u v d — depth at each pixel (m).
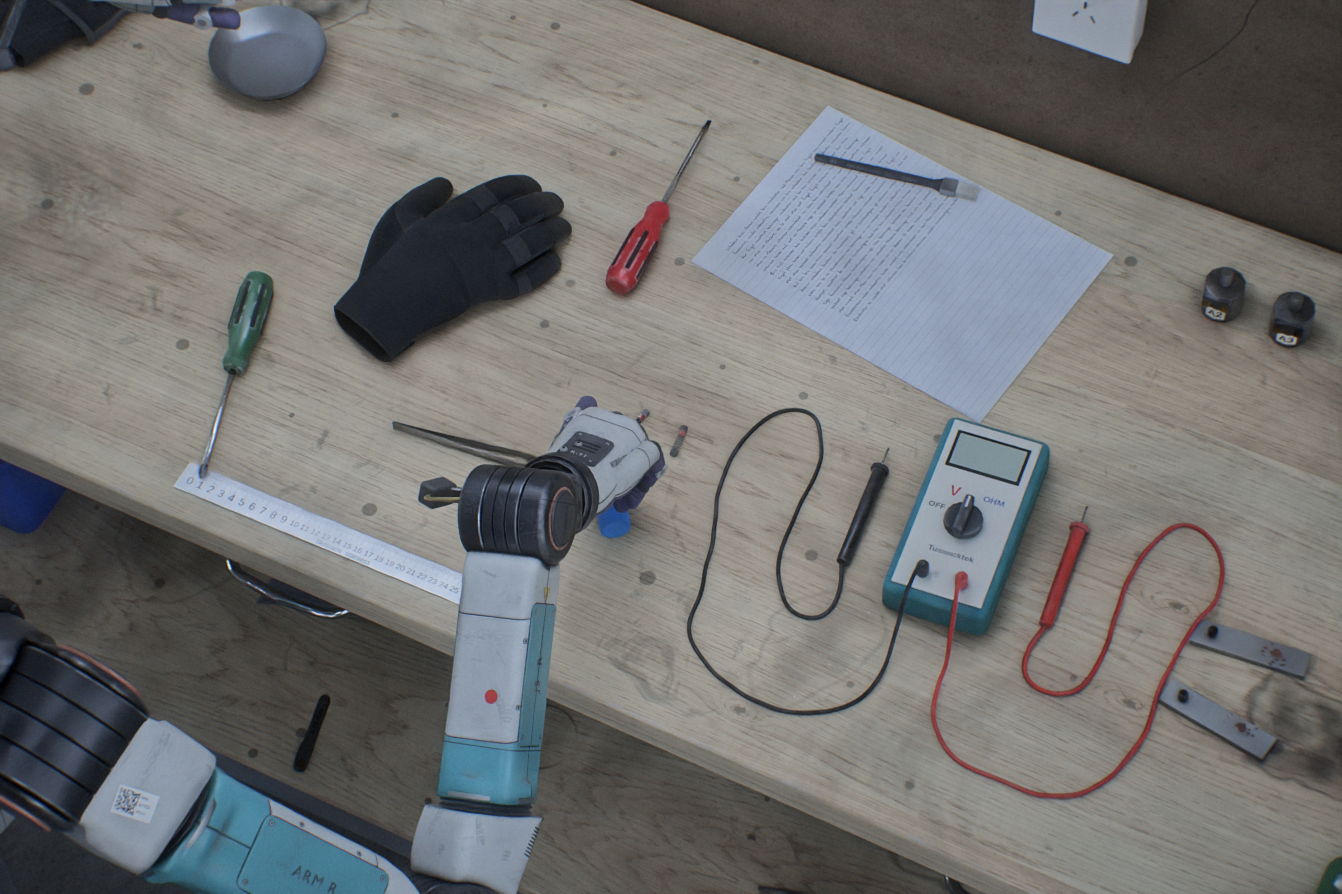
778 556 2.349
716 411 2.434
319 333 2.496
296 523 2.389
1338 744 2.240
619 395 2.447
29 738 1.880
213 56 2.642
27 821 1.905
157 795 1.926
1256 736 2.240
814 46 2.621
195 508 2.403
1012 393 2.431
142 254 2.550
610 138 2.600
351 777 2.948
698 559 2.355
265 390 2.465
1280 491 2.367
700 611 2.328
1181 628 2.301
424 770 2.948
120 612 3.066
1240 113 2.425
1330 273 2.484
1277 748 2.241
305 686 3.008
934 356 2.454
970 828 2.214
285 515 2.394
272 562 2.379
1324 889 2.160
